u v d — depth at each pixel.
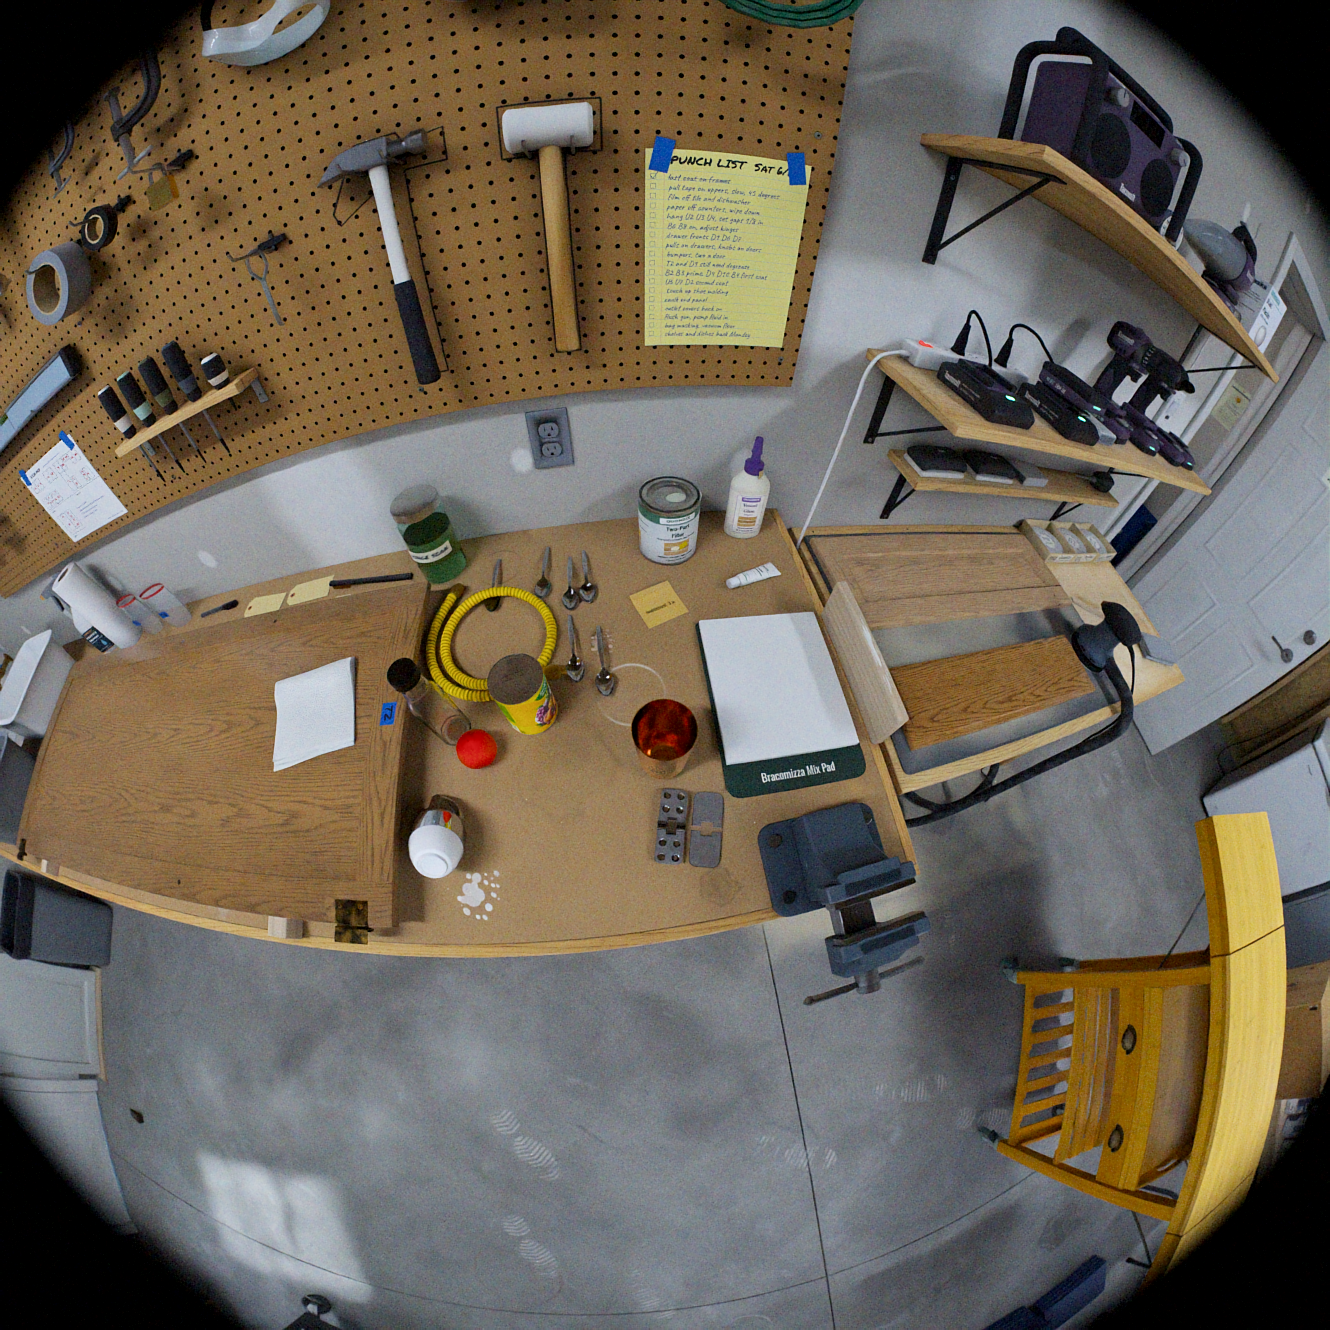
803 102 0.263
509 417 0.634
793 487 0.857
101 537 0.479
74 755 0.440
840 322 0.558
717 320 0.529
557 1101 0.884
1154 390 0.493
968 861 1.289
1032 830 1.330
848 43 0.184
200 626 0.702
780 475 0.826
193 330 0.315
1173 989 0.463
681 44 0.202
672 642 0.702
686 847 0.531
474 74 0.200
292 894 0.405
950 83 0.208
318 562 0.780
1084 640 0.753
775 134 0.303
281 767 0.499
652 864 0.518
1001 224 0.380
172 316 0.281
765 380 0.622
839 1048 0.976
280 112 0.147
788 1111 0.869
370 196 0.288
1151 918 1.033
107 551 0.530
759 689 0.643
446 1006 1.021
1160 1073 0.347
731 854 0.526
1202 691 1.154
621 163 0.329
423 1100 0.829
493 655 0.681
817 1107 0.869
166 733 0.506
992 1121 0.737
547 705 0.579
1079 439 0.493
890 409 0.707
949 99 0.230
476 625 0.712
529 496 0.778
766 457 0.785
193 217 0.194
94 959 0.659
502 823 0.539
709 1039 1.014
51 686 0.500
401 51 0.147
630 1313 0.405
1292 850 0.644
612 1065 0.962
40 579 0.462
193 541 0.621
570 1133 0.825
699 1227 0.636
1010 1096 0.778
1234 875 0.402
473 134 0.264
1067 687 0.709
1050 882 1.207
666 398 0.656
